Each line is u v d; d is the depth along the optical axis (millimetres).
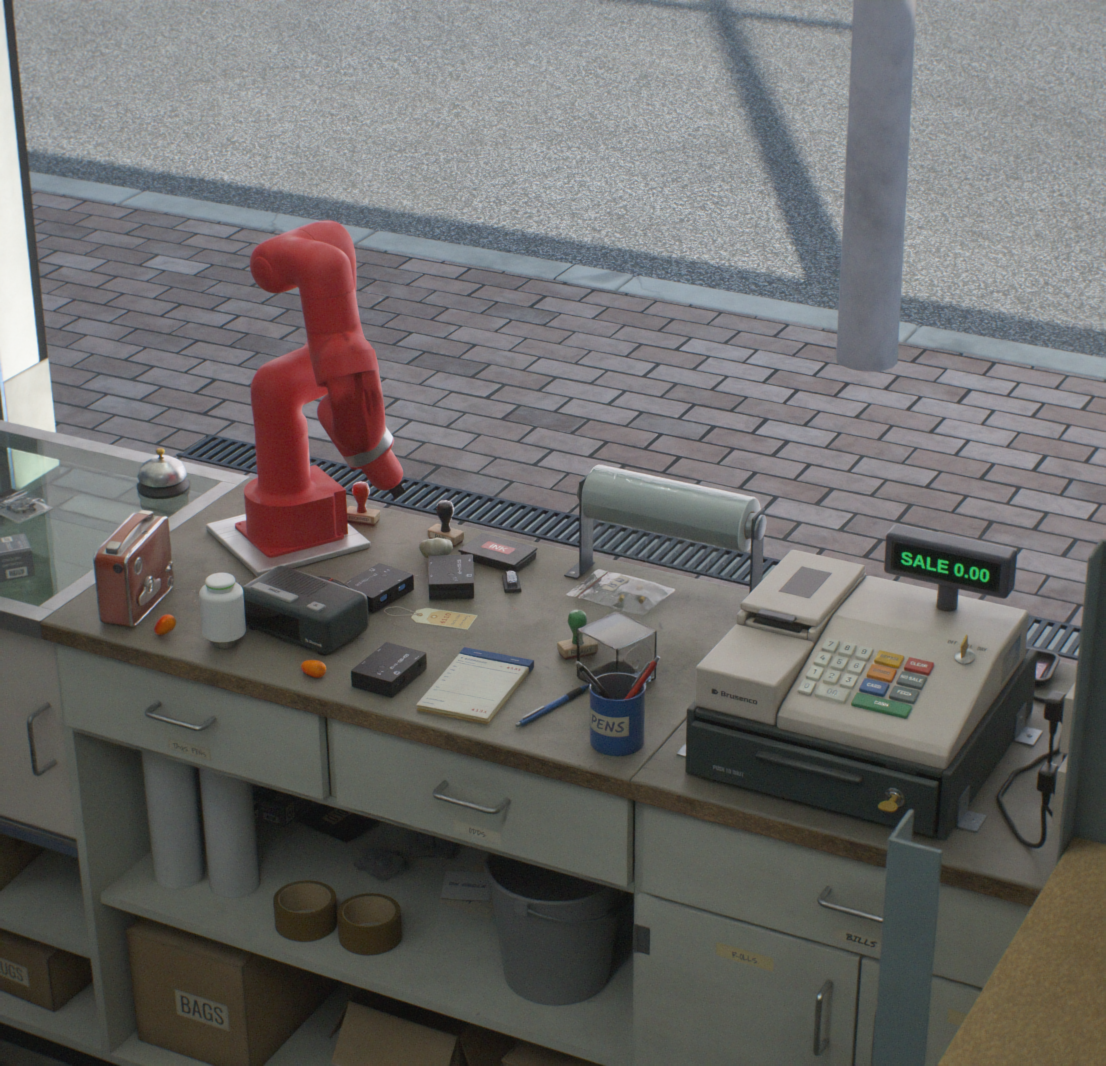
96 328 7096
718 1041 3342
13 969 4093
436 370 6798
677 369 6791
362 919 3791
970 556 3182
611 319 7120
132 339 7017
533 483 6147
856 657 3166
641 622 3580
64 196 8147
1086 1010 1553
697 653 3498
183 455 6304
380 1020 3855
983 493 6081
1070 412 6515
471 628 3568
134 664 3540
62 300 7293
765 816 3127
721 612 3605
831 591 3267
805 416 6500
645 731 3310
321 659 3490
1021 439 6362
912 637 3184
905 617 3227
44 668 3708
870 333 6715
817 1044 3214
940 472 6193
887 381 6703
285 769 3511
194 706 3545
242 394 6660
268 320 7140
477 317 7141
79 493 6121
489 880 3550
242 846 3820
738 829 3177
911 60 6422
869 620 3221
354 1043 3862
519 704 3375
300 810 4066
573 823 3302
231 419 6515
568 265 7516
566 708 3365
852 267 6656
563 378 6742
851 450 6308
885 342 6737
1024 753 3251
